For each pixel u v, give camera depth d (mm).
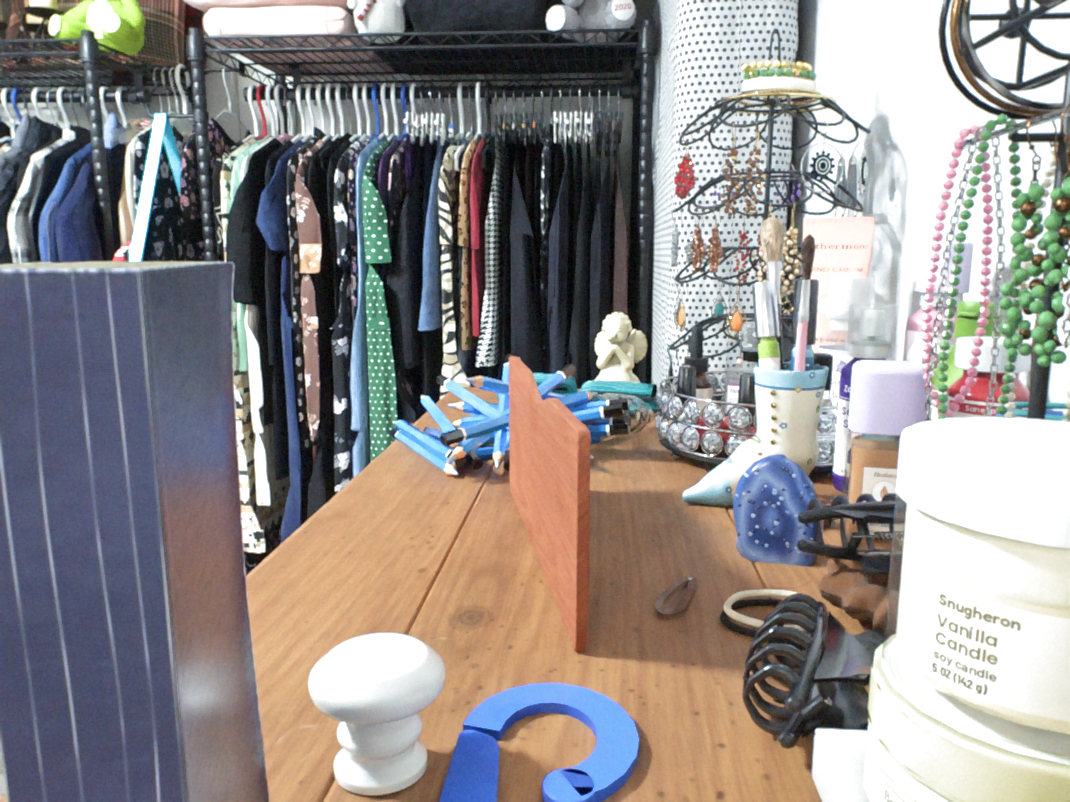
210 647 194
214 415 221
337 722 320
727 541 523
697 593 443
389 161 1654
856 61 955
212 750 189
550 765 294
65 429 136
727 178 793
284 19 1612
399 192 1657
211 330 220
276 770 291
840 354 680
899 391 470
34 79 1994
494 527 549
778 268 601
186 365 178
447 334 1618
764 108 1137
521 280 1593
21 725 142
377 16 1576
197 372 193
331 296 1748
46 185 1661
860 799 232
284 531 1743
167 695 148
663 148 1378
